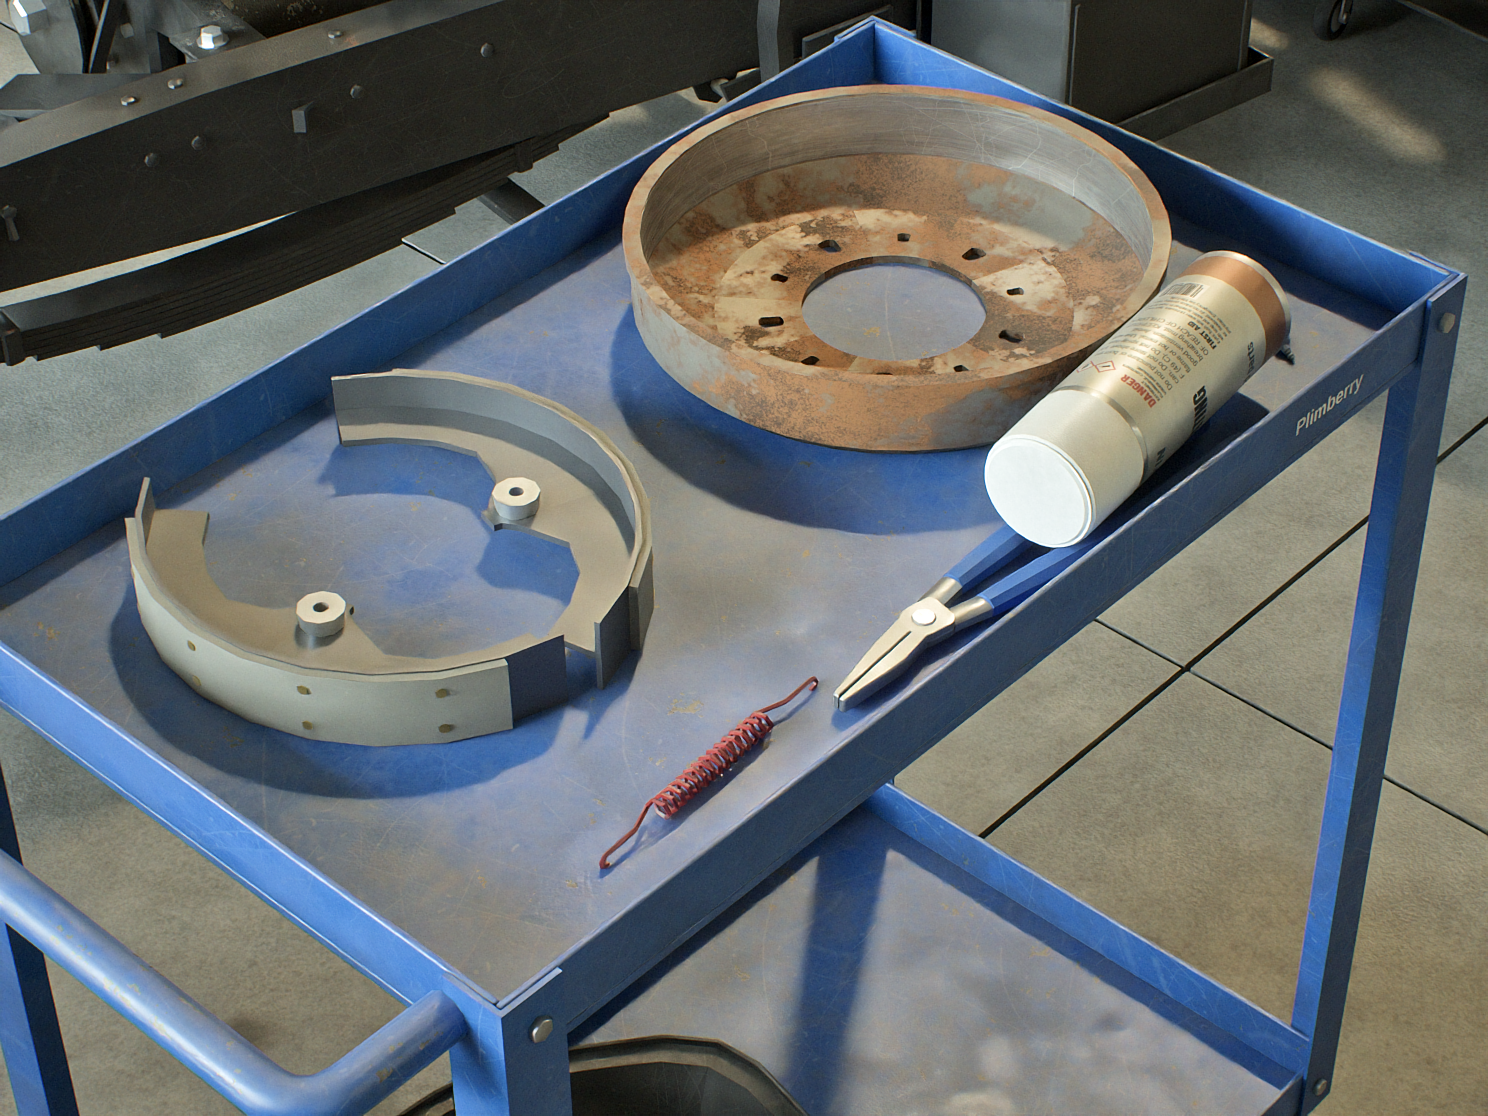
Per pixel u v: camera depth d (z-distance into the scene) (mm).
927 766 2526
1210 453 1576
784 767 1417
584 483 1547
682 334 1594
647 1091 1997
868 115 1780
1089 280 1712
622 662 1474
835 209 1773
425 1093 2258
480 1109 1301
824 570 1527
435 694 1410
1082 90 2633
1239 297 1579
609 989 1308
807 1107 2068
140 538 1485
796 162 1789
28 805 2499
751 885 1362
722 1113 1985
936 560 1533
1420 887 2413
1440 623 2661
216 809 1348
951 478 1584
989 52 2679
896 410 1562
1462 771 2516
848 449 1591
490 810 1396
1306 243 1716
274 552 1542
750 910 2211
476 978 1316
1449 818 2473
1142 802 2490
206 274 2479
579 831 1385
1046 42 2607
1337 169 3232
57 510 1528
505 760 1422
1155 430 1516
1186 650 2636
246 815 1395
